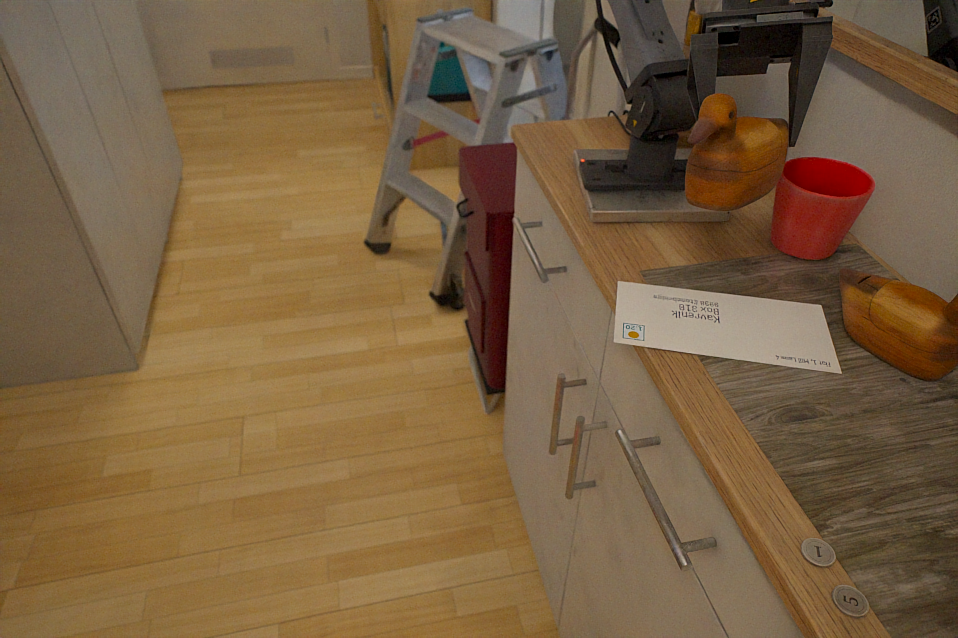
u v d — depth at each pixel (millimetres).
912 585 527
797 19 646
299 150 3139
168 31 3478
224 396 1947
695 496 687
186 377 2004
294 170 2991
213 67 3622
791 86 683
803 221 821
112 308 1878
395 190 2390
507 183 1541
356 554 1570
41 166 1602
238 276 2388
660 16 897
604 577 1019
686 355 723
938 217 797
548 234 1071
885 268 847
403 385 1987
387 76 3385
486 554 1573
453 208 2194
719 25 669
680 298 794
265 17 3529
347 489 1707
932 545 554
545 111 2122
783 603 558
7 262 1731
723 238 898
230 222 2658
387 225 2442
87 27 1950
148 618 1456
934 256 809
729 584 643
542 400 1245
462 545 1590
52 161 1602
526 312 1278
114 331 1923
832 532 561
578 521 1116
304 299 2293
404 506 1670
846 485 597
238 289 2331
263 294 2311
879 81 856
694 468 680
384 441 1826
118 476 1733
